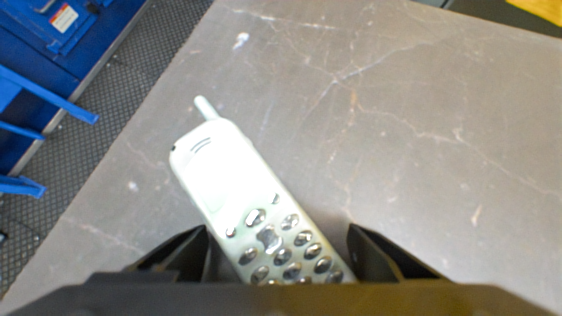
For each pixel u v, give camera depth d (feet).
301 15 0.567
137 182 0.447
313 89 0.495
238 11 0.582
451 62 0.500
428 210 0.403
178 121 0.487
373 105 0.475
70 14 3.359
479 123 0.451
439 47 0.514
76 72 3.796
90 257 0.406
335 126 0.464
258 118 0.479
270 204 0.345
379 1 0.569
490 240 0.382
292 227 0.330
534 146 0.430
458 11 0.792
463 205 0.402
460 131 0.447
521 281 0.361
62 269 0.402
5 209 3.181
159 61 3.897
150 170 0.454
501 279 0.363
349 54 0.521
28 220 3.114
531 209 0.395
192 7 4.276
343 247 0.390
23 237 3.042
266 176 0.360
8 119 3.200
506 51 0.502
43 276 0.400
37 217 3.121
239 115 0.484
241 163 0.369
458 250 0.380
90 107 3.662
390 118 0.464
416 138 0.447
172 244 0.318
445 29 0.530
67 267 0.402
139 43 4.052
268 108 0.486
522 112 0.454
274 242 0.325
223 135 0.387
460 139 0.442
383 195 0.415
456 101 0.469
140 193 0.439
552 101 0.458
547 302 0.350
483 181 0.414
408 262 0.285
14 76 2.509
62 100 3.048
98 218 0.428
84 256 0.407
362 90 0.488
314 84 0.499
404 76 0.494
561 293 0.353
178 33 4.082
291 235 0.329
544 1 0.507
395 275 0.223
